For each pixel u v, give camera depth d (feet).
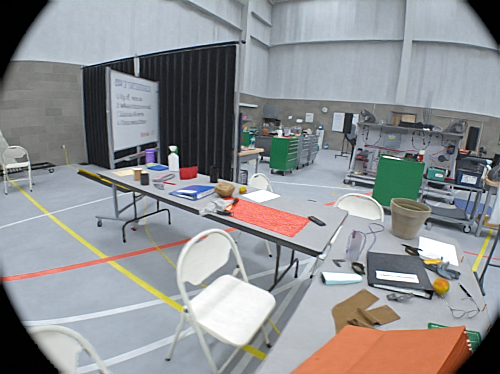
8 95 13.492
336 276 3.383
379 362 1.579
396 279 3.292
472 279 3.410
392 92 35.180
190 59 11.740
